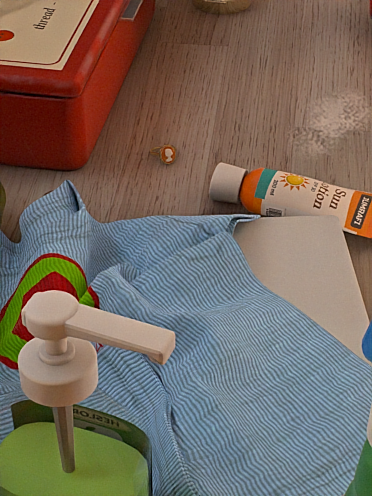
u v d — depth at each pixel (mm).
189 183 824
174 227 720
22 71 785
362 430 599
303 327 664
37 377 468
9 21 840
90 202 805
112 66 874
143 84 930
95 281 662
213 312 655
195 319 636
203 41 987
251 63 958
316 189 774
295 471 580
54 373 469
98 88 838
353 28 1008
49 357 471
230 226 716
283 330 659
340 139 871
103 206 802
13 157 829
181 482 557
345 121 889
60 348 469
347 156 853
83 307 458
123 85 928
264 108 904
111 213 796
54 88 779
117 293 651
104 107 866
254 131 878
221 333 632
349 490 512
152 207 801
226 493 567
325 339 657
